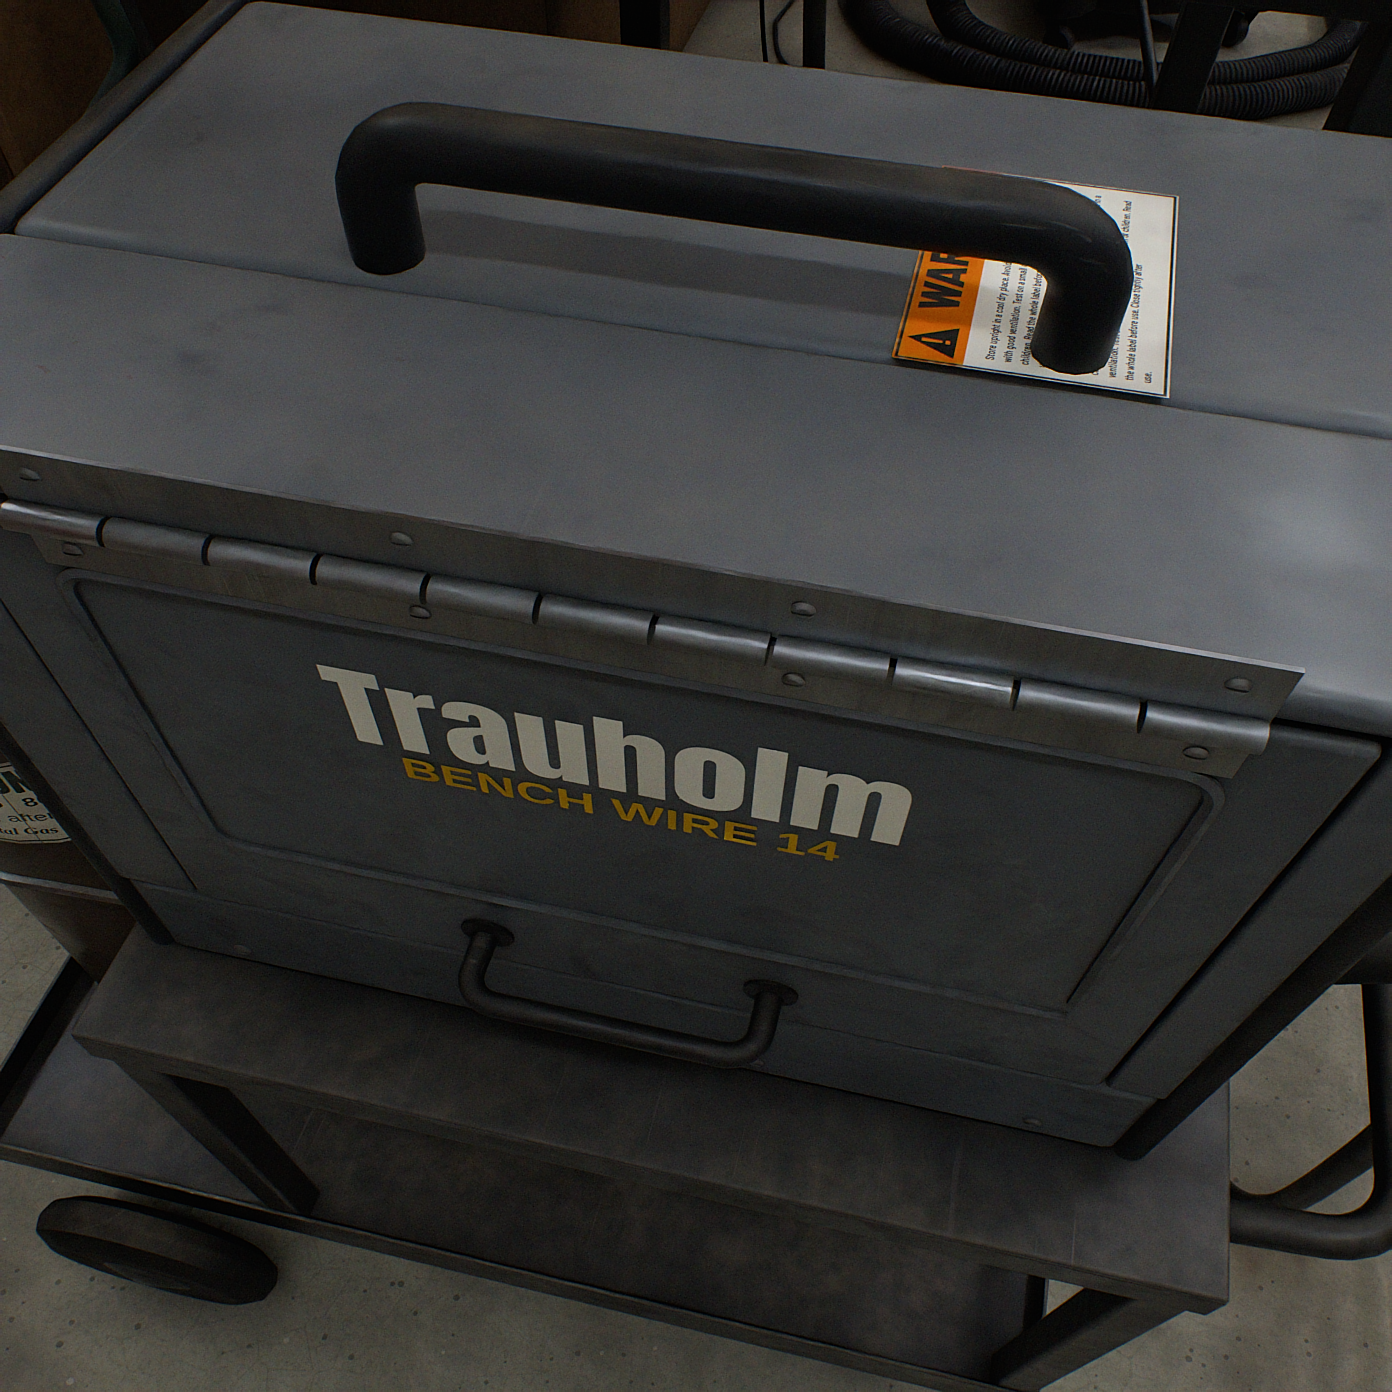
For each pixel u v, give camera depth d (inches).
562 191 13.73
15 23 28.64
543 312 14.98
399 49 18.58
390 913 20.11
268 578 13.26
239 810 18.22
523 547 11.93
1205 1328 38.41
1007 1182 21.97
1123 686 11.65
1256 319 14.87
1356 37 86.11
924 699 12.46
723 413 13.71
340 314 14.68
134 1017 23.58
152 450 13.22
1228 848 13.50
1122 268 13.20
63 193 16.14
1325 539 12.66
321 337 14.41
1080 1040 18.26
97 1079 37.32
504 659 13.62
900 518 12.76
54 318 14.56
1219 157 17.07
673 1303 33.83
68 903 29.31
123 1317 38.17
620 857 16.78
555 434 13.46
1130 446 13.47
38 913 30.69
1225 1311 38.71
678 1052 18.56
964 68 83.22
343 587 12.62
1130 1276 21.07
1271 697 11.32
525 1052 23.27
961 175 13.02
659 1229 34.97
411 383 13.94
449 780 16.07
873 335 14.58
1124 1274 21.08
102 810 19.46
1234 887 14.09
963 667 11.90
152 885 21.68
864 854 15.30
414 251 15.14
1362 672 11.62
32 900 29.76
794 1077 22.28
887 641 11.87
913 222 13.09
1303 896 14.04
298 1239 39.60
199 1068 23.24
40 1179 40.60
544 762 15.18
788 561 12.37
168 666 15.33
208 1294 36.14
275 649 14.48
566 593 12.35
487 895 18.59
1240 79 82.61
